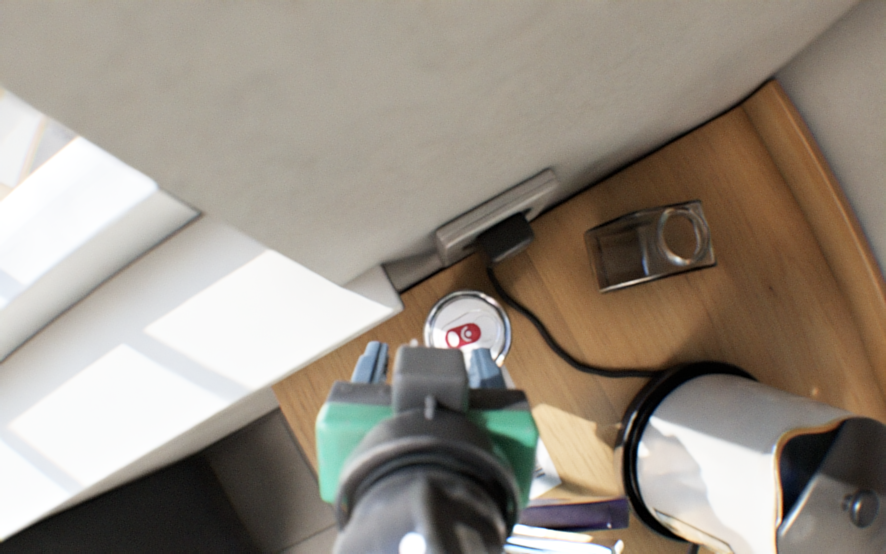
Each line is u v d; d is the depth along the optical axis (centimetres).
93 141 7.1
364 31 9.0
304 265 21.8
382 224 22.7
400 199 20.6
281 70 8.7
